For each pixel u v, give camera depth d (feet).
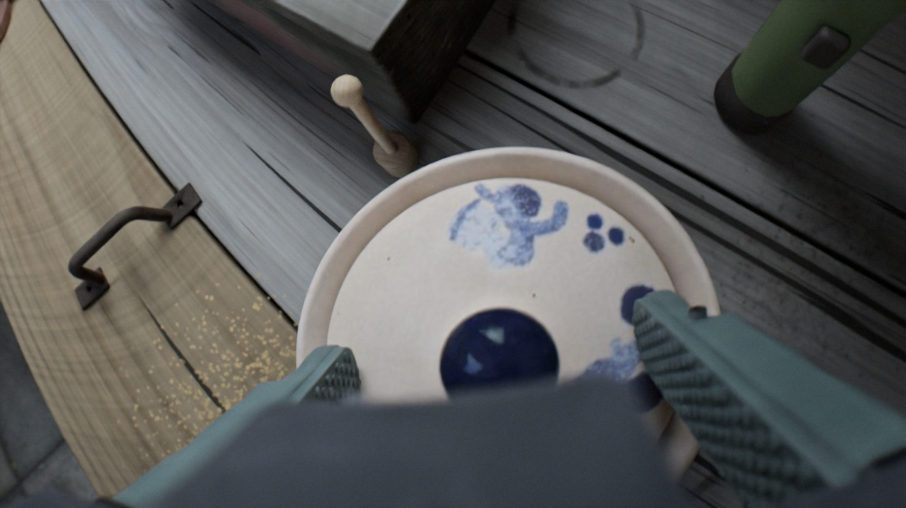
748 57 0.543
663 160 0.671
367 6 0.660
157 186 1.007
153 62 1.232
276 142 0.966
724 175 0.594
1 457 3.012
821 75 0.417
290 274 0.795
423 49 0.760
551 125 0.771
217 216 0.915
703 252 0.548
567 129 0.755
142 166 1.053
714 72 0.687
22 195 1.144
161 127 1.100
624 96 0.742
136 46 1.294
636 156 0.678
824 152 0.523
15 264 1.019
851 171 0.484
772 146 0.575
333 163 0.893
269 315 0.760
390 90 0.756
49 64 1.411
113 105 1.205
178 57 1.207
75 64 1.359
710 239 0.553
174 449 0.651
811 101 0.574
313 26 0.699
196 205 0.937
